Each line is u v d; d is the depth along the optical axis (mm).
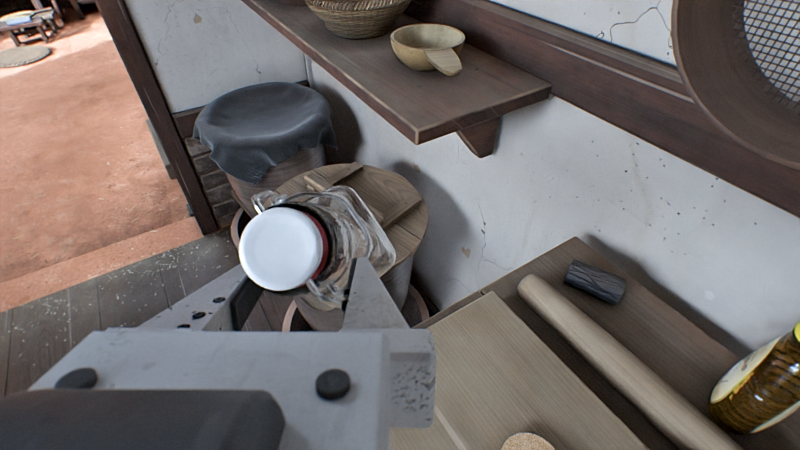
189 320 114
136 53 1163
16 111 2446
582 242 599
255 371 74
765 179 408
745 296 479
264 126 1166
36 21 3170
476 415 386
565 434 373
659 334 487
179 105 1321
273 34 1346
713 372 452
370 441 61
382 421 65
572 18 539
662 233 540
